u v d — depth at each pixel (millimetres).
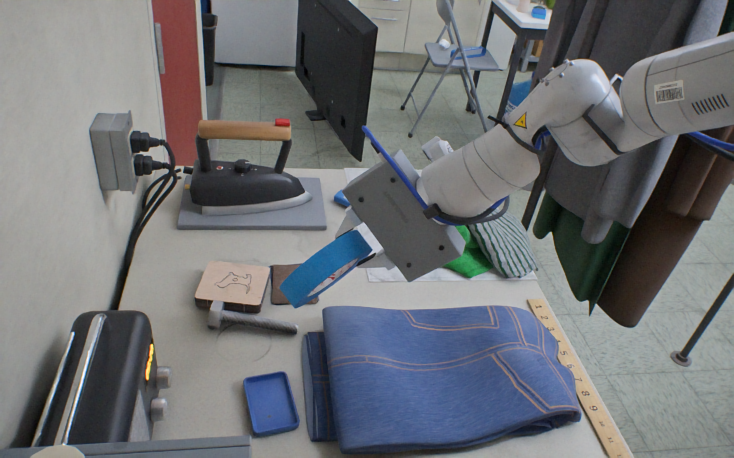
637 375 2095
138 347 631
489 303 974
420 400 756
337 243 665
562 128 556
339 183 1221
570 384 806
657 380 2086
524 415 742
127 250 942
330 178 1233
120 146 813
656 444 1865
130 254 948
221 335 853
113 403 567
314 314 908
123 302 883
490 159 587
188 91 1940
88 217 792
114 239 934
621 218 1337
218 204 1058
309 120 3416
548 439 772
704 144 510
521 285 1021
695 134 516
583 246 1605
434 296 973
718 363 2189
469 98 3685
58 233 673
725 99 426
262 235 1052
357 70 2814
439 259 667
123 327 644
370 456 723
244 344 844
